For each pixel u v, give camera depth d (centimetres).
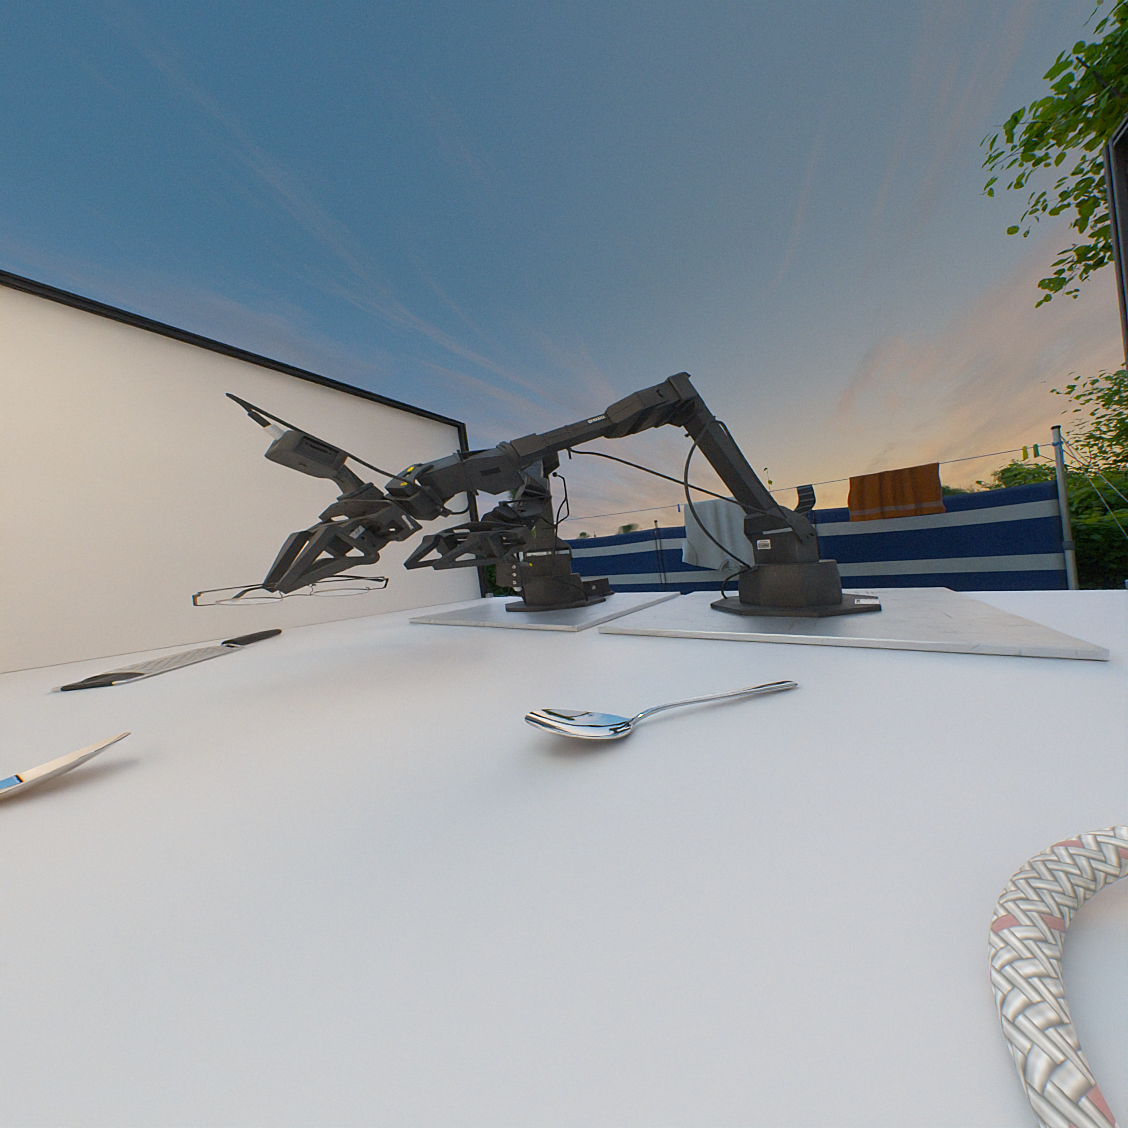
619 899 9.9
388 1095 6.5
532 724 17.4
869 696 21.7
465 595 114.4
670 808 13.4
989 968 7.4
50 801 17.0
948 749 15.7
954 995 7.3
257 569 73.6
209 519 68.6
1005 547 181.9
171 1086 6.9
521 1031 7.3
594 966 8.3
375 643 51.5
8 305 53.4
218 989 8.5
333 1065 7.0
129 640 59.4
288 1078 6.8
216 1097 6.7
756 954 8.3
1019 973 7.0
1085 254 229.3
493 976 8.3
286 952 9.2
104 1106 6.7
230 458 71.9
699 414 47.5
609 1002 7.6
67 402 56.8
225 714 27.0
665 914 9.4
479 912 9.9
